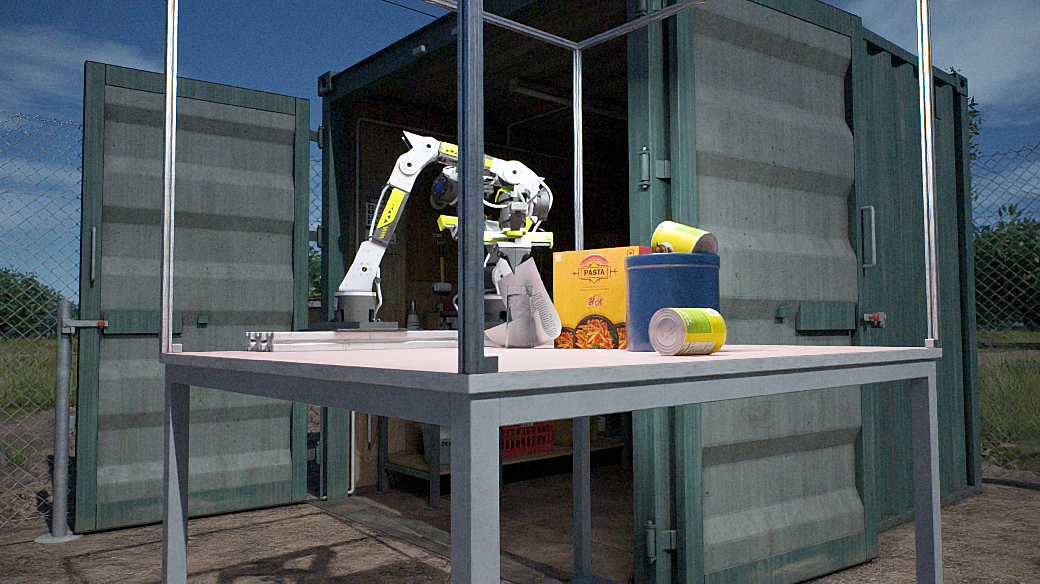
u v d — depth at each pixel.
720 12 2.698
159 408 3.773
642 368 0.931
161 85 3.842
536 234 1.791
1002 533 3.511
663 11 2.109
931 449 1.524
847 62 3.147
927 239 1.566
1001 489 4.452
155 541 3.467
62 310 3.563
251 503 4.008
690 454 2.504
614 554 3.210
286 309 4.169
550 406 0.840
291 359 1.151
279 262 4.193
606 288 1.597
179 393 1.515
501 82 4.410
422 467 4.194
